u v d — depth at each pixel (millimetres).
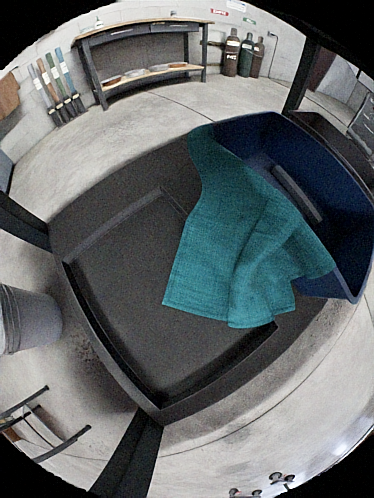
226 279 318
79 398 393
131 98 990
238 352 282
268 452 263
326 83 1556
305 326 291
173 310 310
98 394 411
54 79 448
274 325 279
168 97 950
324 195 338
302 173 361
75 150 776
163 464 267
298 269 262
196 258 337
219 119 817
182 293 318
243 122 276
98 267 335
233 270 299
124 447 121
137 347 288
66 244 356
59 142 844
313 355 440
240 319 283
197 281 324
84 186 672
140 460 92
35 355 434
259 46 684
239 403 405
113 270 333
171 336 295
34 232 313
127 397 416
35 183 721
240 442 324
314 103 1242
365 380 308
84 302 304
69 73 501
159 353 285
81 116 963
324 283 211
